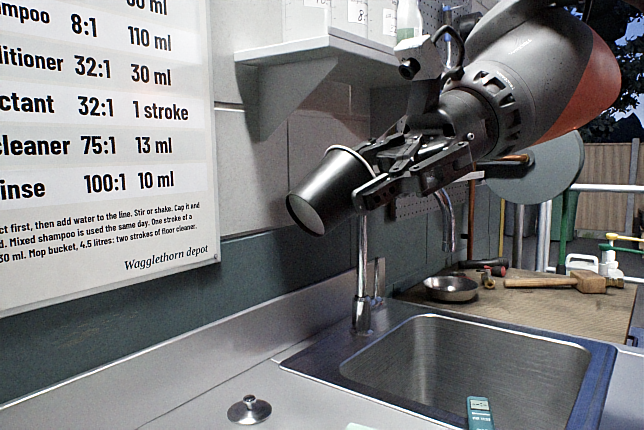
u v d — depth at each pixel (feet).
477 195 6.147
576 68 1.511
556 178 5.213
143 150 2.161
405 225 4.490
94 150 1.976
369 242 3.958
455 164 1.263
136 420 2.209
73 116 1.896
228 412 2.316
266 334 2.908
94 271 2.016
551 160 5.220
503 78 1.455
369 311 3.273
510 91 1.441
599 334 3.436
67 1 1.844
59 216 1.882
